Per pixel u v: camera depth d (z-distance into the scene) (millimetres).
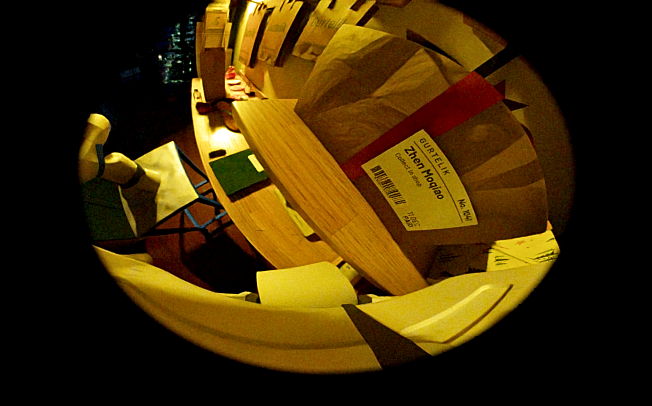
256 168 361
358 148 83
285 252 297
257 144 82
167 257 424
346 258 78
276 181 86
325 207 83
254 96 537
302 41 162
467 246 88
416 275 84
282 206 363
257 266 793
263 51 261
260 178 354
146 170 210
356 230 84
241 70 556
